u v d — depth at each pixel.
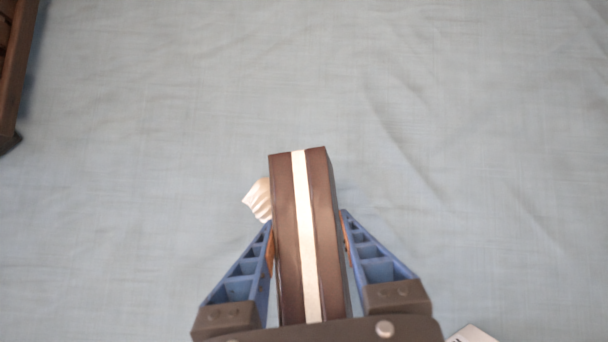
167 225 0.277
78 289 0.267
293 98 0.298
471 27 0.310
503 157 0.287
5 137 0.268
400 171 0.285
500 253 0.272
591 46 0.306
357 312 0.263
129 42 0.308
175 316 0.263
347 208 0.279
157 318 0.263
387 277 0.146
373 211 0.278
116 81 0.301
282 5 0.315
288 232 0.190
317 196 0.193
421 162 0.286
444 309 0.264
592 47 0.306
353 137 0.291
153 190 0.282
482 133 0.291
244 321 0.120
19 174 0.285
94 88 0.300
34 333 0.261
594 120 0.293
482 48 0.306
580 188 0.282
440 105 0.296
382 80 0.301
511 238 0.274
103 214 0.278
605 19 0.312
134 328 0.262
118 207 0.280
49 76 0.302
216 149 0.289
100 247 0.273
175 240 0.274
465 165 0.286
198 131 0.292
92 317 0.263
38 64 0.305
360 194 0.281
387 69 0.303
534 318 0.262
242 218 0.278
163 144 0.290
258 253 0.177
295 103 0.297
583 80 0.300
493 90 0.298
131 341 0.260
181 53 0.306
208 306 0.131
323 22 0.312
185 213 0.278
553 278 0.268
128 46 0.308
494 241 0.273
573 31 0.309
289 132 0.292
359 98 0.297
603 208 0.278
